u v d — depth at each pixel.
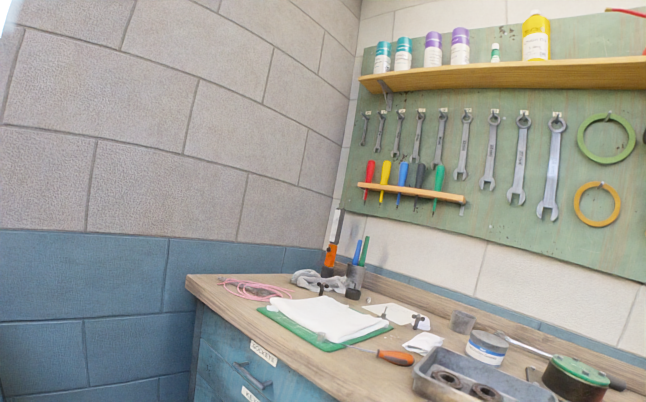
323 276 1.117
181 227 0.821
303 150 1.048
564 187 0.516
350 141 1.156
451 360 0.453
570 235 0.512
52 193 0.560
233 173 0.882
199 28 0.645
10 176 0.480
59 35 0.436
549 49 0.436
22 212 0.522
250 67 0.794
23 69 0.417
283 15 0.794
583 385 0.300
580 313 0.505
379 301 0.921
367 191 1.025
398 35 0.908
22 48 0.396
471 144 0.732
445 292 0.858
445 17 0.735
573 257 0.507
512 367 0.487
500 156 0.661
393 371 0.436
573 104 0.458
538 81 0.500
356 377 0.404
